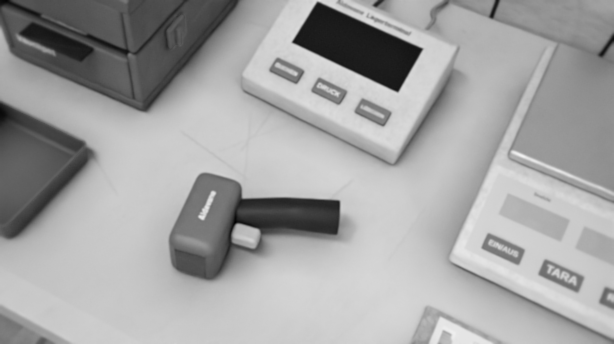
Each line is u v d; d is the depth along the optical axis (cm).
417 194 80.1
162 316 68.4
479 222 72.9
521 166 74.8
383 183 80.7
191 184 78.2
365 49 84.4
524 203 73.1
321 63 84.5
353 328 69.4
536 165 73.6
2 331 154.6
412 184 81.0
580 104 78.9
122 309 68.5
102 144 80.6
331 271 73.0
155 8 76.1
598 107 78.9
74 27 77.2
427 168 82.6
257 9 97.2
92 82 83.6
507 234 72.3
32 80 85.5
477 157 84.3
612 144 75.7
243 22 95.4
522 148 74.3
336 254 74.3
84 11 74.3
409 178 81.5
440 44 83.6
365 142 81.7
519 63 95.0
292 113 85.1
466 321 71.0
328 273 72.8
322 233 73.1
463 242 72.5
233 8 96.9
